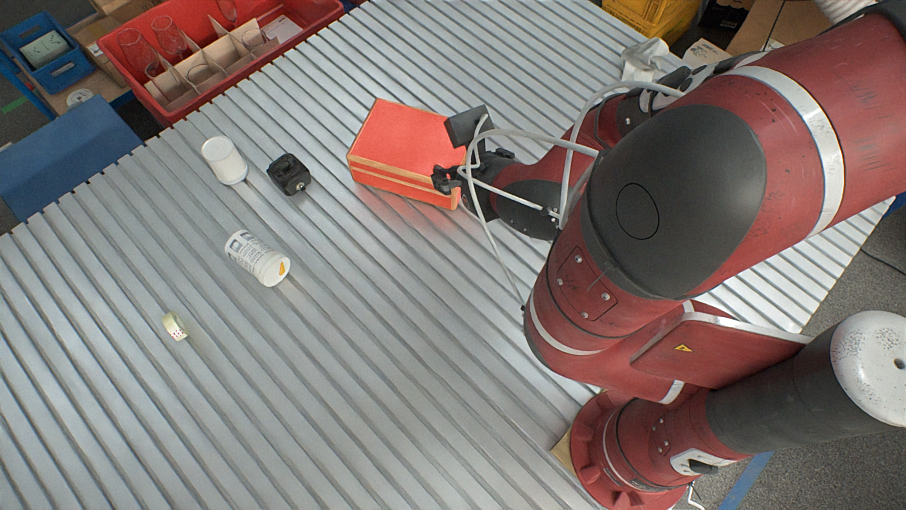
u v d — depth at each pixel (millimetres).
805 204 252
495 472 897
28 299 1024
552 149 682
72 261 1060
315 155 1181
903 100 250
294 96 1256
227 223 1102
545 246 1087
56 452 901
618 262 319
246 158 1190
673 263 286
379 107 1122
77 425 921
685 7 2215
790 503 1595
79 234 1089
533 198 653
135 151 1181
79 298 1034
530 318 572
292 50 1322
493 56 1320
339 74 1288
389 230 1113
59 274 1047
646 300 335
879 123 248
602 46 1340
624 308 360
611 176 305
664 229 274
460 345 1006
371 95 1272
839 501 1598
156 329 1012
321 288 1041
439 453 909
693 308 622
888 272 1941
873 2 1403
